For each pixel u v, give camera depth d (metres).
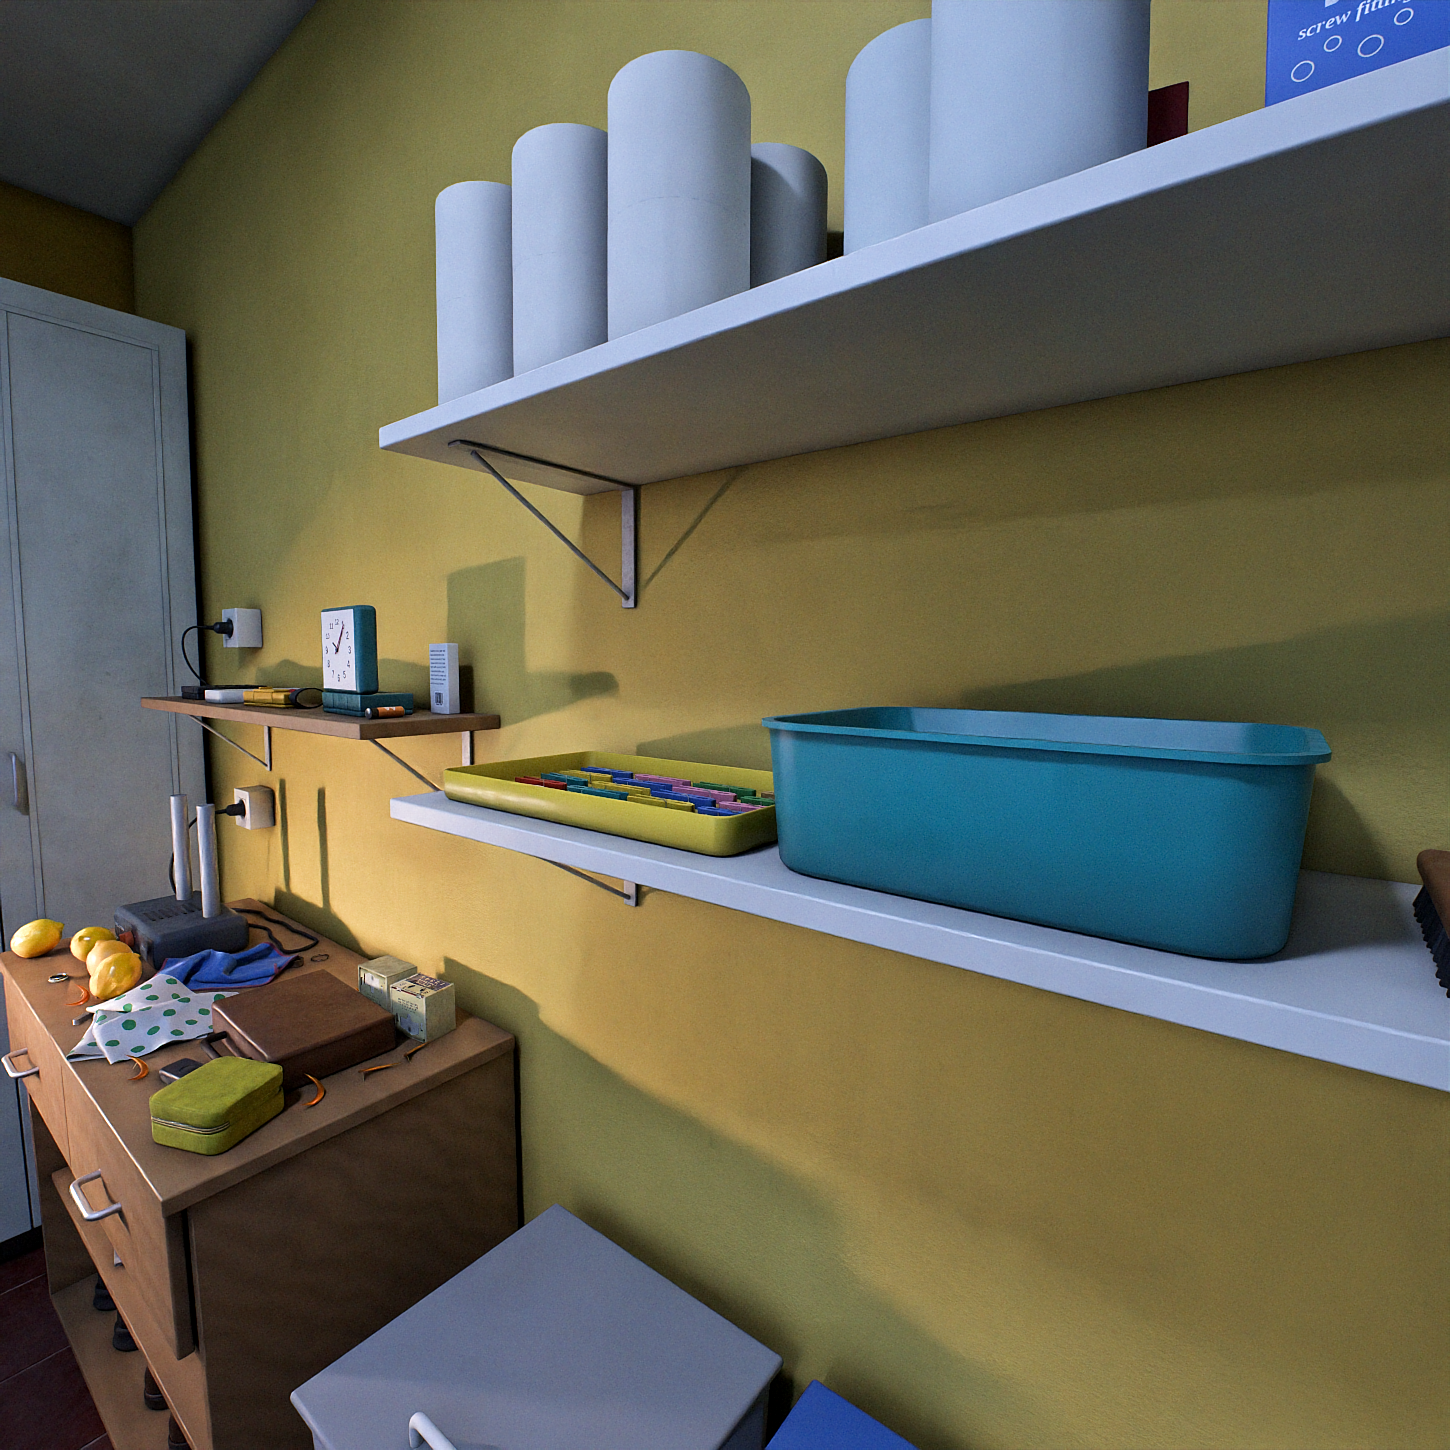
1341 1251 0.494
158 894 1.670
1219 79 0.495
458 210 0.636
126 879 1.621
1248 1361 0.531
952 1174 0.667
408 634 1.176
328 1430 0.671
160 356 1.614
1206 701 0.526
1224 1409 0.542
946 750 0.404
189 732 1.703
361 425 1.228
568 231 0.568
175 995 1.109
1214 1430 0.547
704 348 0.471
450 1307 0.809
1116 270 0.370
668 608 0.834
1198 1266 0.549
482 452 0.698
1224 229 0.332
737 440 0.671
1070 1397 0.613
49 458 1.476
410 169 1.097
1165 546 0.535
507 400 0.577
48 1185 1.355
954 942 0.381
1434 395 0.441
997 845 0.393
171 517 1.650
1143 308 0.409
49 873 1.513
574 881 0.964
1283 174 0.292
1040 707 0.596
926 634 0.651
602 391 0.548
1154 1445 0.574
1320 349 0.457
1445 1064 0.267
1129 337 0.447
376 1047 0.980
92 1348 1.256
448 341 0.651
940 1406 0.688
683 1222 0.882
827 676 0.715
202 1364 0.756
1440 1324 0.463
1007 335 0.447
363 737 0.885
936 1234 0.680
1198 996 0.315
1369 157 0.280
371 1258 0.894
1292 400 0.484
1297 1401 0.514
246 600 1.572
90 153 1.623
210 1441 0.762
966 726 0.604
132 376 1.576
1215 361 0.480
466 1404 0.700
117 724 1.593
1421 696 0.454
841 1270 0.747
